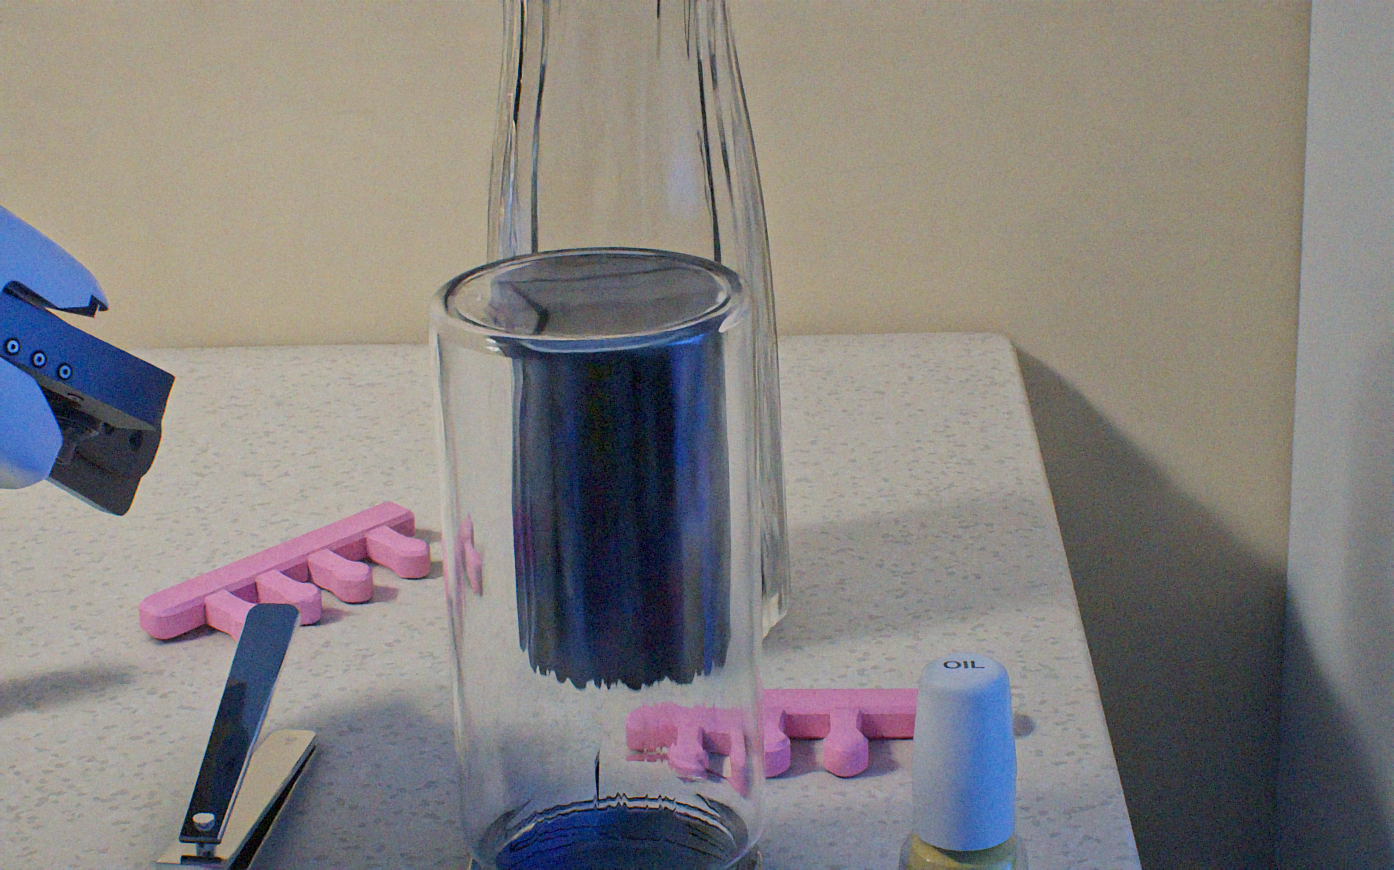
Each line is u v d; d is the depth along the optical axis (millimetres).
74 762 739
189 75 1012
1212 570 1067
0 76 1013
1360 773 932
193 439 954
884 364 1003
